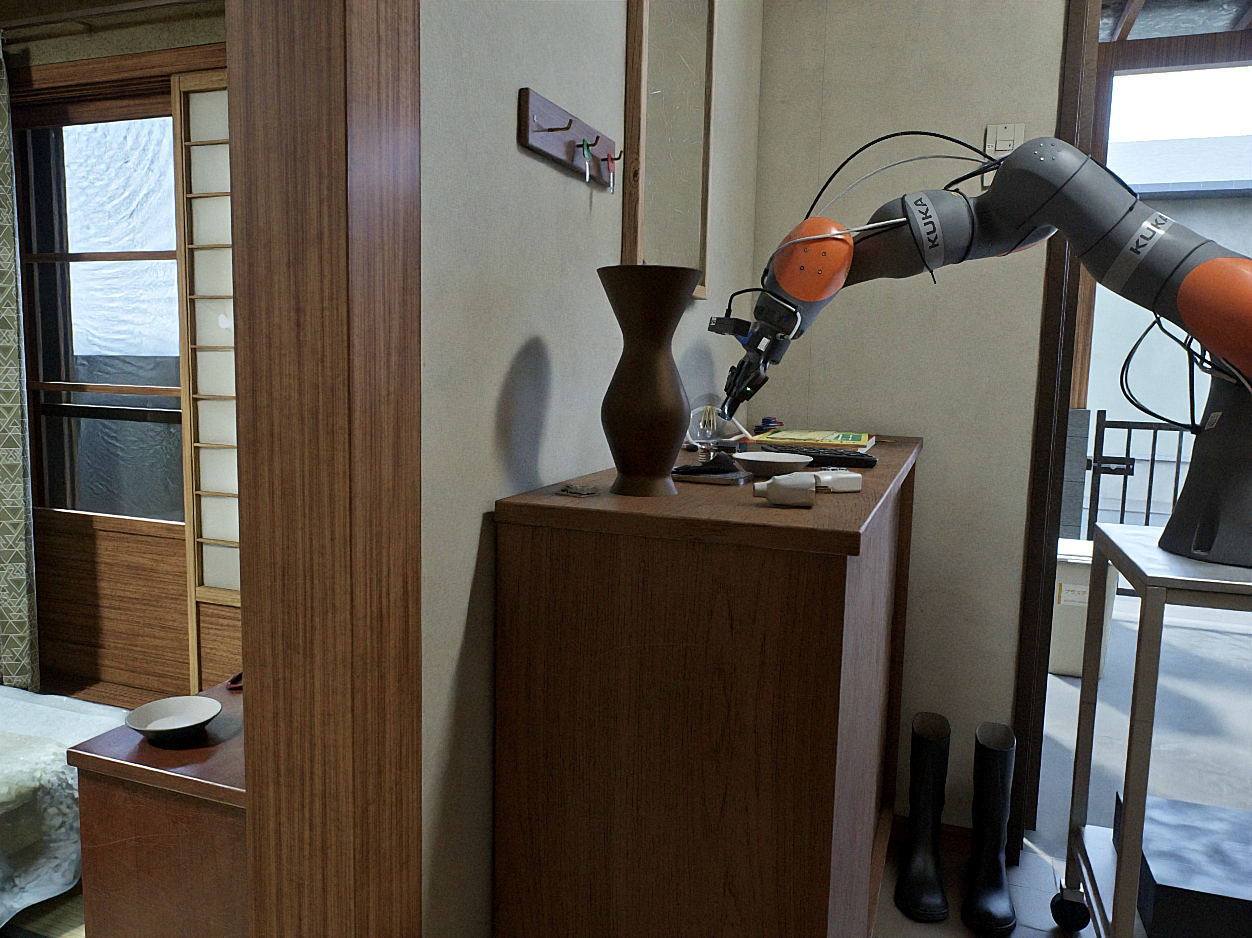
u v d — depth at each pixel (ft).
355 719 2.643
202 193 8.291
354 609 2.606
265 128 2.533
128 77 8.410
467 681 3.243
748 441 5.275
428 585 2.964
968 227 5.061
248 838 2.819
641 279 3.292
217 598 8.689
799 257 5.071
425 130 2.787
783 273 5.117
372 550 2.669
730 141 6.123
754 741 3.044
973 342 6.464
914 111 6.448
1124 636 12.496
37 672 9.136
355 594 2.606
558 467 3.856
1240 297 4.392
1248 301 4.366
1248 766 8.465
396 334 2.713
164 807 3.521
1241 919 4.497
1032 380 6.355
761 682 3.015
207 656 8.857
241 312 2.626
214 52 8.024
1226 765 8.475
